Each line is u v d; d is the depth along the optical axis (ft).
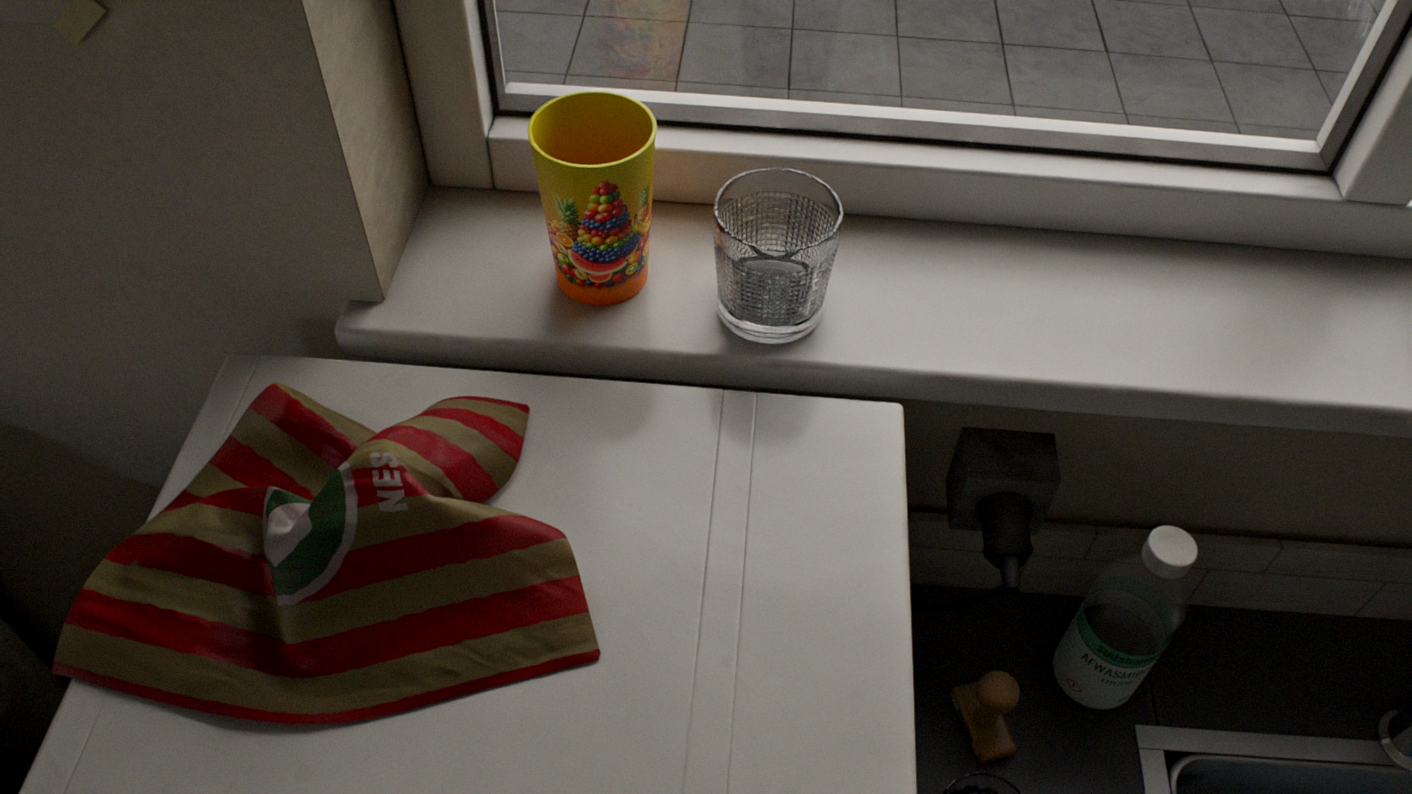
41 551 3.542
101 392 2.852
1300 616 3.063
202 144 2.192
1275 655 2.983
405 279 2.549
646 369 2.454
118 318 2.621
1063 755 2.791
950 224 2.714
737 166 2.636
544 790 1.820
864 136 2.653
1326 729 2.843
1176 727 2.838
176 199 2.311
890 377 2.407
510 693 1.930
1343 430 2.412
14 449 3.096
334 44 2.094
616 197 2.254
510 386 2.389
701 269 2.590
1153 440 2.644
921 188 2.639
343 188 2.252
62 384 2.841
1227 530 2.900
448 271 2.569
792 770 1.851
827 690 1.947
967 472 2.575
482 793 1.814
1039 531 2.870
